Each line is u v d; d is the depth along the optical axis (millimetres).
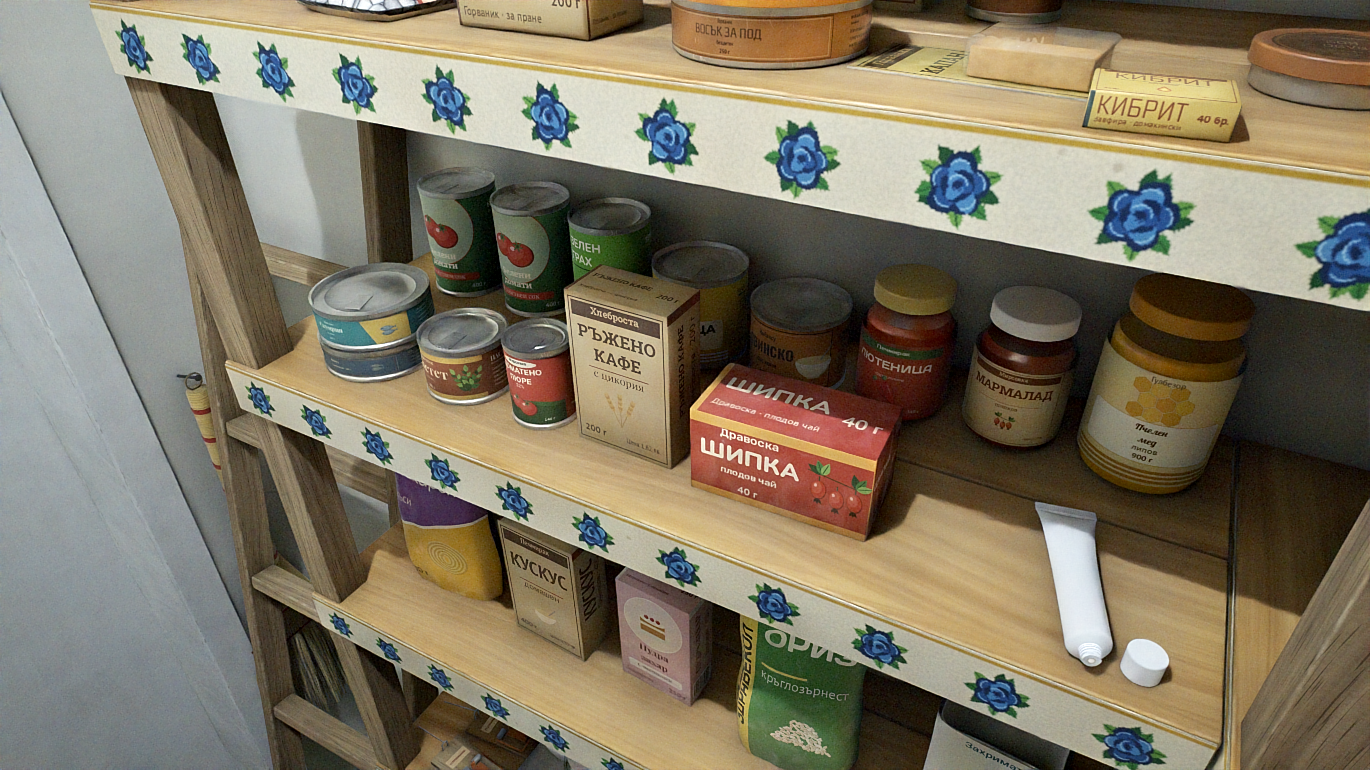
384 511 1385
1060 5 503
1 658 1237
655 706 808
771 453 563
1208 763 454
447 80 472
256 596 1340
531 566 814
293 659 1492
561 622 836
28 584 1243
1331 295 317
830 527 573
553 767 1099
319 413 723
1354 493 603
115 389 1134
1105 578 538
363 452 720
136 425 1173
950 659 506
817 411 571
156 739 1506
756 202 764
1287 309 600
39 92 980
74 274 1053
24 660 1267
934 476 622
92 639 1352
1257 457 637
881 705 807
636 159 437
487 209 825
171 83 595
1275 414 639
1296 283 320
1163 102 320
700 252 753
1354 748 385
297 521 864
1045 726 496
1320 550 557
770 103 386
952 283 637
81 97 1019
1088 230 347
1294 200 307
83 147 1035
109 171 1068
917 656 518
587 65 427
